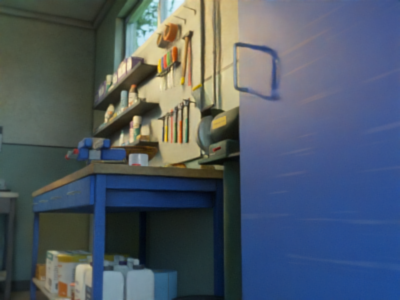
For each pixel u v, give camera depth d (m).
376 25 0.807
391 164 0.757
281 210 1.019
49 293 2.992
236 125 1.590
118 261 2.446
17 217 4.501
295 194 0.979
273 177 1.055
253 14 1.184
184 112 2.692
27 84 4.728
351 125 0.845
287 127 1.020
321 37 0.938
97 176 1.951
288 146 1.012
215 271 2.137
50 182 4.682
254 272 1.098
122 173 1.978
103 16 4.799
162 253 2.908
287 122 1.022
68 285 2.821
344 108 0.864
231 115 1.610
